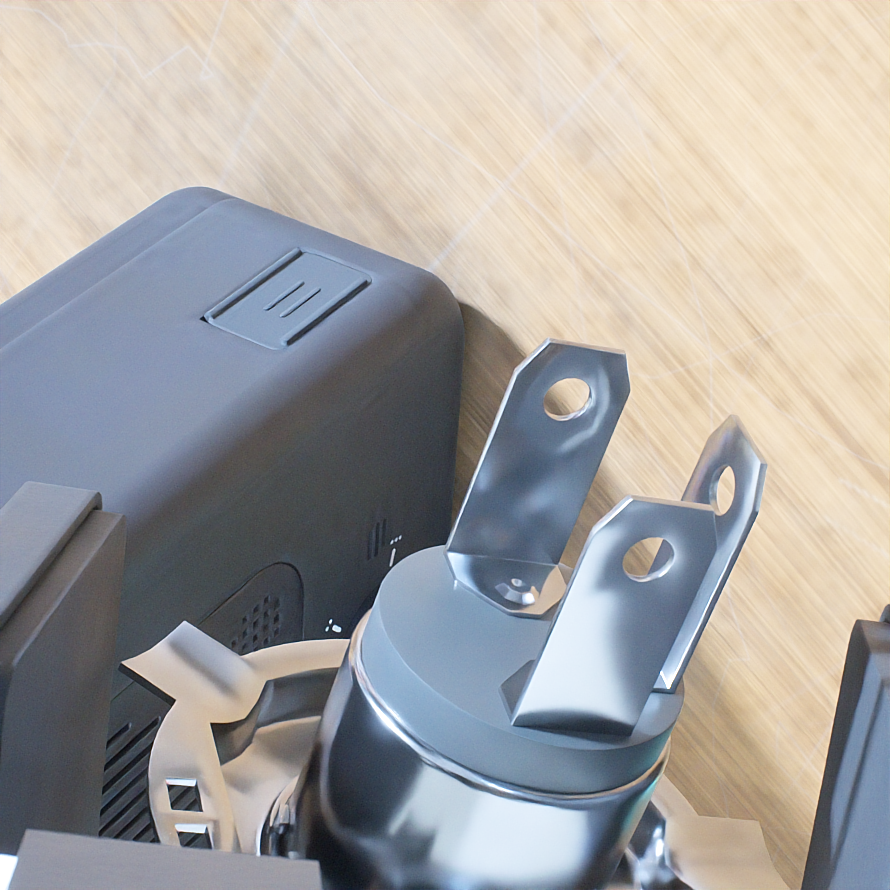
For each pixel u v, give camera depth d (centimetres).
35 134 29.5
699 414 25.7
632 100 24.2
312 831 15.6
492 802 14.7
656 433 26.2
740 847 17.3
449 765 14.7
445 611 15.4
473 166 25.8
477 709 14.6
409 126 26.0
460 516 15.8
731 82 23.4
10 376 23.8
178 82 27.6
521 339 26.6
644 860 17.4
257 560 24.2
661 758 15.5
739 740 27.8
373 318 25.1
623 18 23.7
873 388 24.3
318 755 15.7
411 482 26.7
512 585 15.7
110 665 16.6
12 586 14.0
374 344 25.0
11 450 22.8
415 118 25.9
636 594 14.2
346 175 26.9
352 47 25.9
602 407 15.5
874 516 25.1
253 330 24.7
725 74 23.4
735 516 14.9
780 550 26.0
